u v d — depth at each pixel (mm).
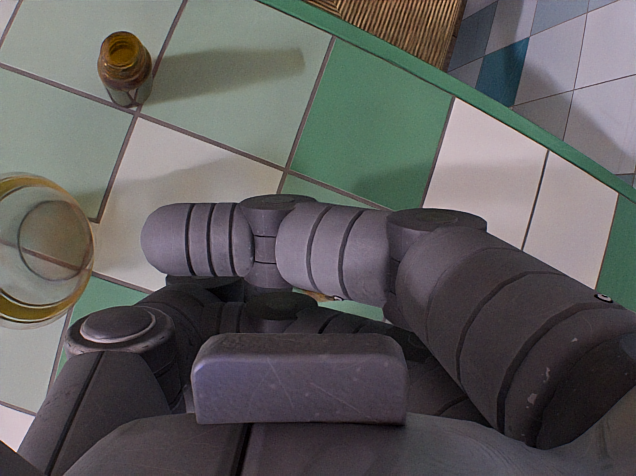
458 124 303
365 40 281
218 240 155
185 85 251
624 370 57
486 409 80
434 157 298
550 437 62
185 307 166
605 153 607
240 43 259
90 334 136
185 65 250
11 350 228
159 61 246
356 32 279
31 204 204
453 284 98
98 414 100
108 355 125
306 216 148
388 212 142
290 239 147
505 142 315
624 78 603
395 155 290
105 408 103
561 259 335
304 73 270
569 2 761
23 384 230
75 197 236
